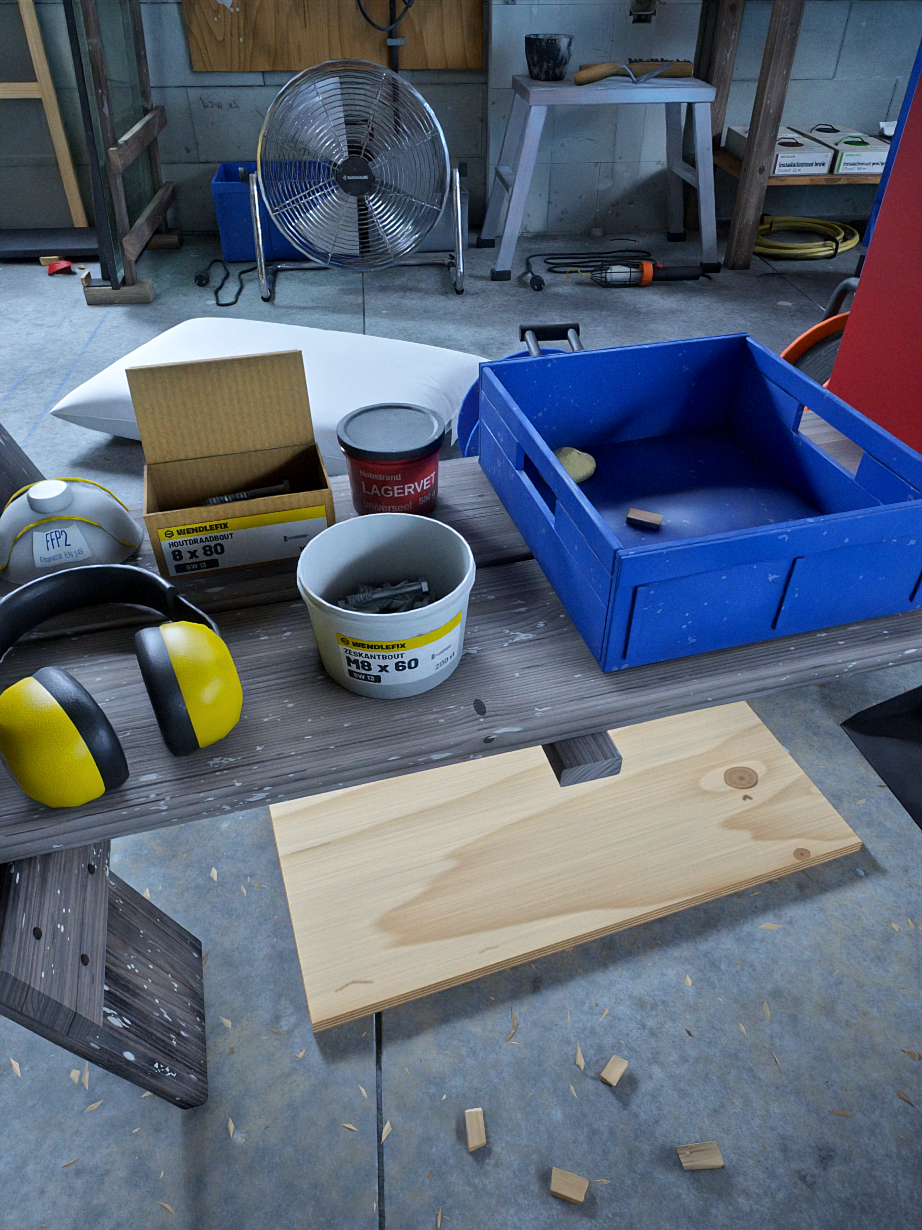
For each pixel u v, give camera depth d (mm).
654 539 777
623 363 864
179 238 2589
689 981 797
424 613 580
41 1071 734
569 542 668
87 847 662
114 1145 689
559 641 687
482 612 716
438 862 878
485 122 2580
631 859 881
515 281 2361
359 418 816
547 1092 722
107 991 645
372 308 2192
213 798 575
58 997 552
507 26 2347
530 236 2702
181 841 918
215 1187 667
